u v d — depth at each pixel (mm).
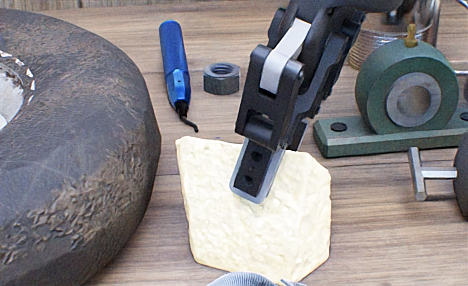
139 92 590
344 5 468
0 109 633
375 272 562
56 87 578
